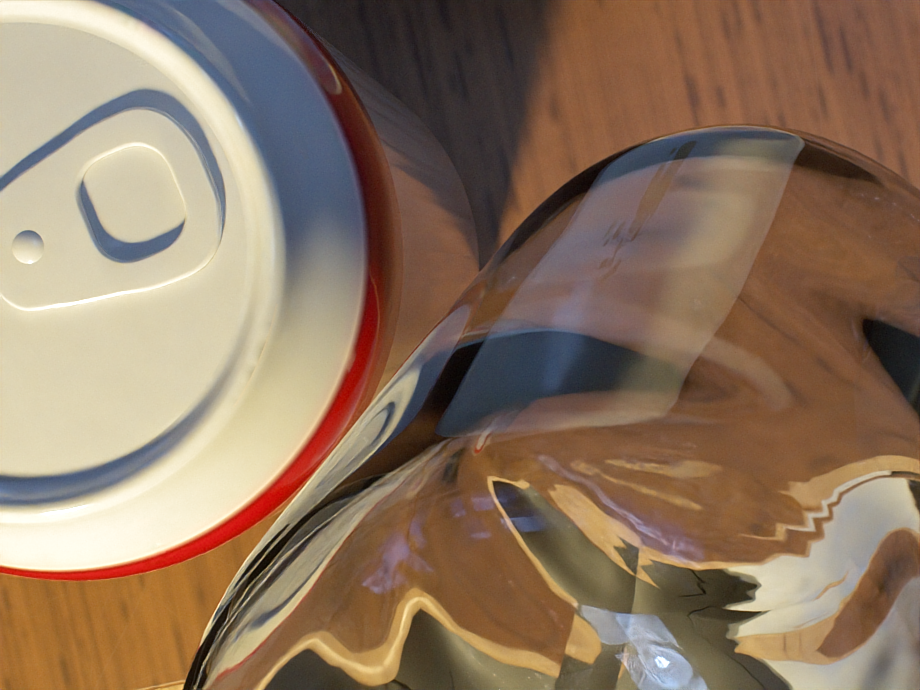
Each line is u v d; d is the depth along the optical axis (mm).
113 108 204
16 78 204
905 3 336
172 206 203
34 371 205
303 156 206
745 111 339
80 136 203
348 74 229
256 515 218
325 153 209
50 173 203
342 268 209
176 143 202
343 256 209
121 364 204
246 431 206
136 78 203
